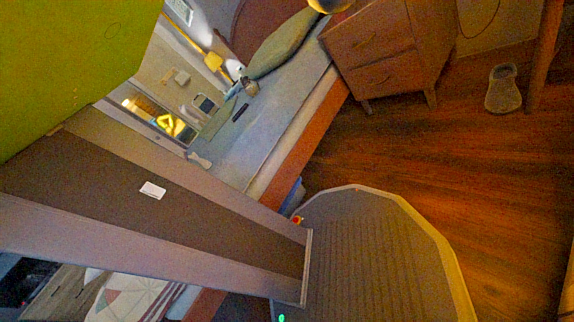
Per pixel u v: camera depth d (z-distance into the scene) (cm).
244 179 90.3
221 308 115.4
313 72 103.6
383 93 100.4
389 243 51.4
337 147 127.3
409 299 42.3
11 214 23.4
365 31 77.9
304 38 107.1
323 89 111.5
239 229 47.8
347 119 137.4
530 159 60.4
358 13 72.4
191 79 408.3
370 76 95.6
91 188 29.4
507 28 82.6
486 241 56.8
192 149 166.6
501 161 65.0
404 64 80.9
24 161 25.2
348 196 68.9
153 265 32.7
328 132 144.3
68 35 17.9
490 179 64.3
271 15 136.6
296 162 105.0
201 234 40.3
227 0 154.6
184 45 246.7
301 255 63.6
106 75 29.8
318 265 61.5
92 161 30.4
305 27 102.2
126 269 29.9
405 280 44.6
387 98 121.4
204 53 238.5
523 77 75.2
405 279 44.7
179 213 38.1
